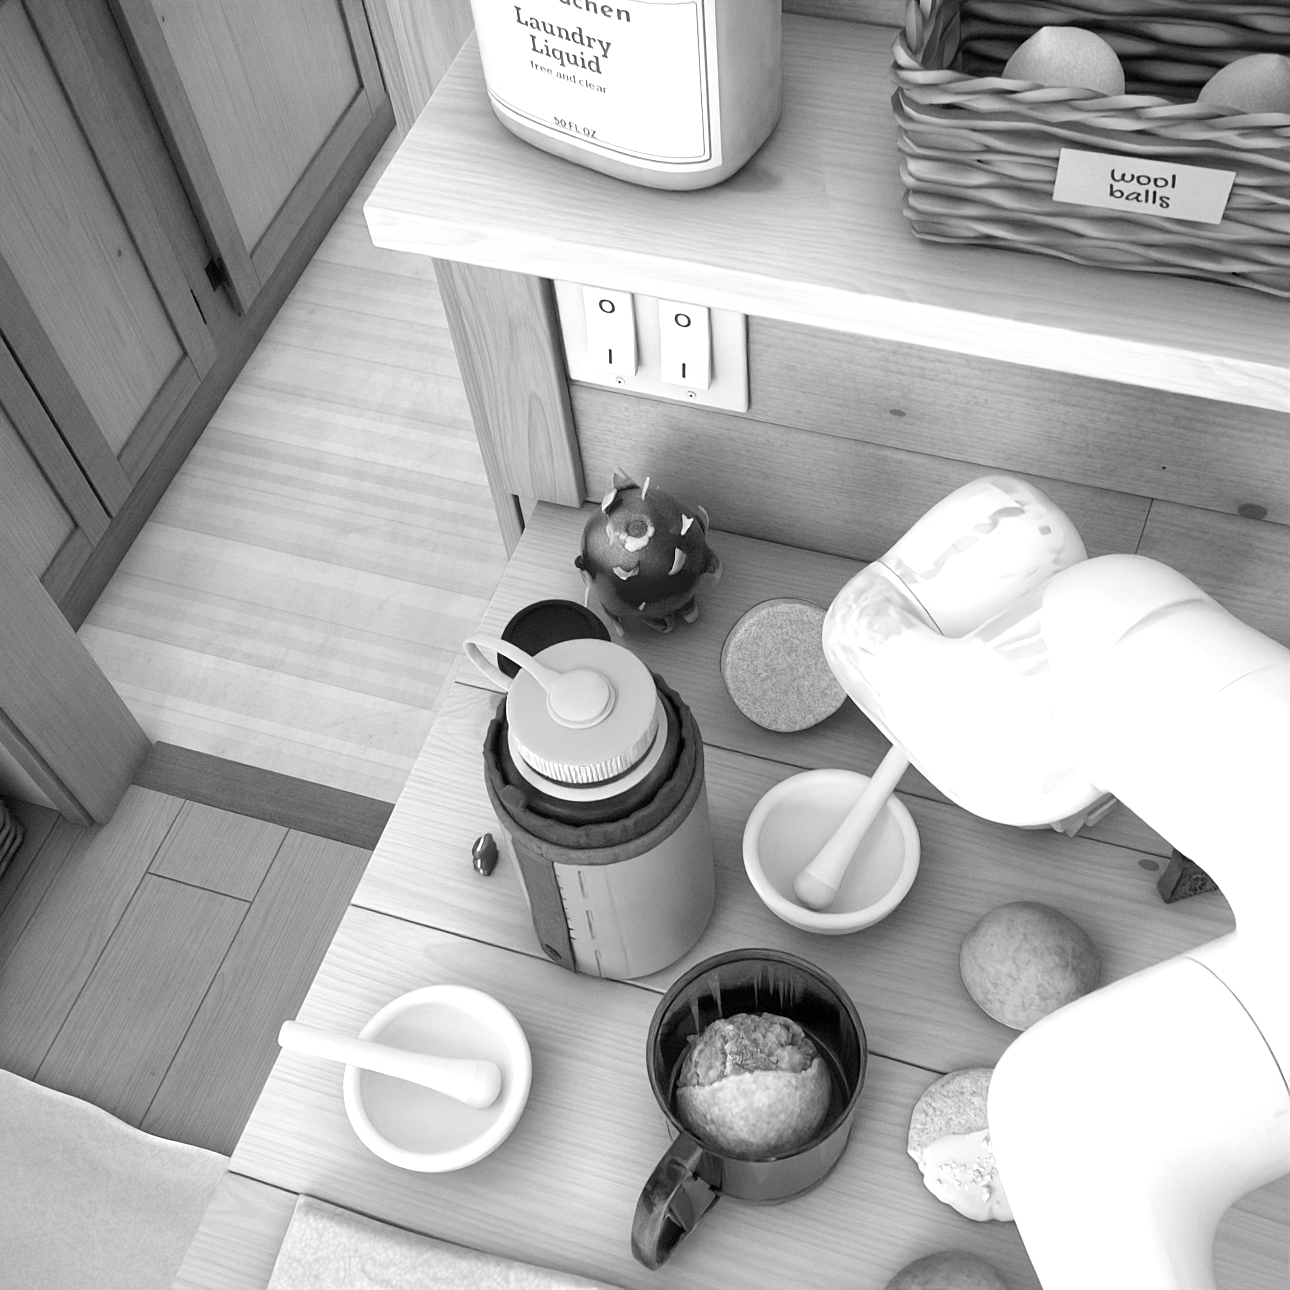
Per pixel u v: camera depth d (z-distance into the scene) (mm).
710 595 1012
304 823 1969
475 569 2178
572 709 704
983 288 595
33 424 1933
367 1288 779
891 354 857
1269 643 530
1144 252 579
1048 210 571
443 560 2191
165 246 2112
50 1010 1854
